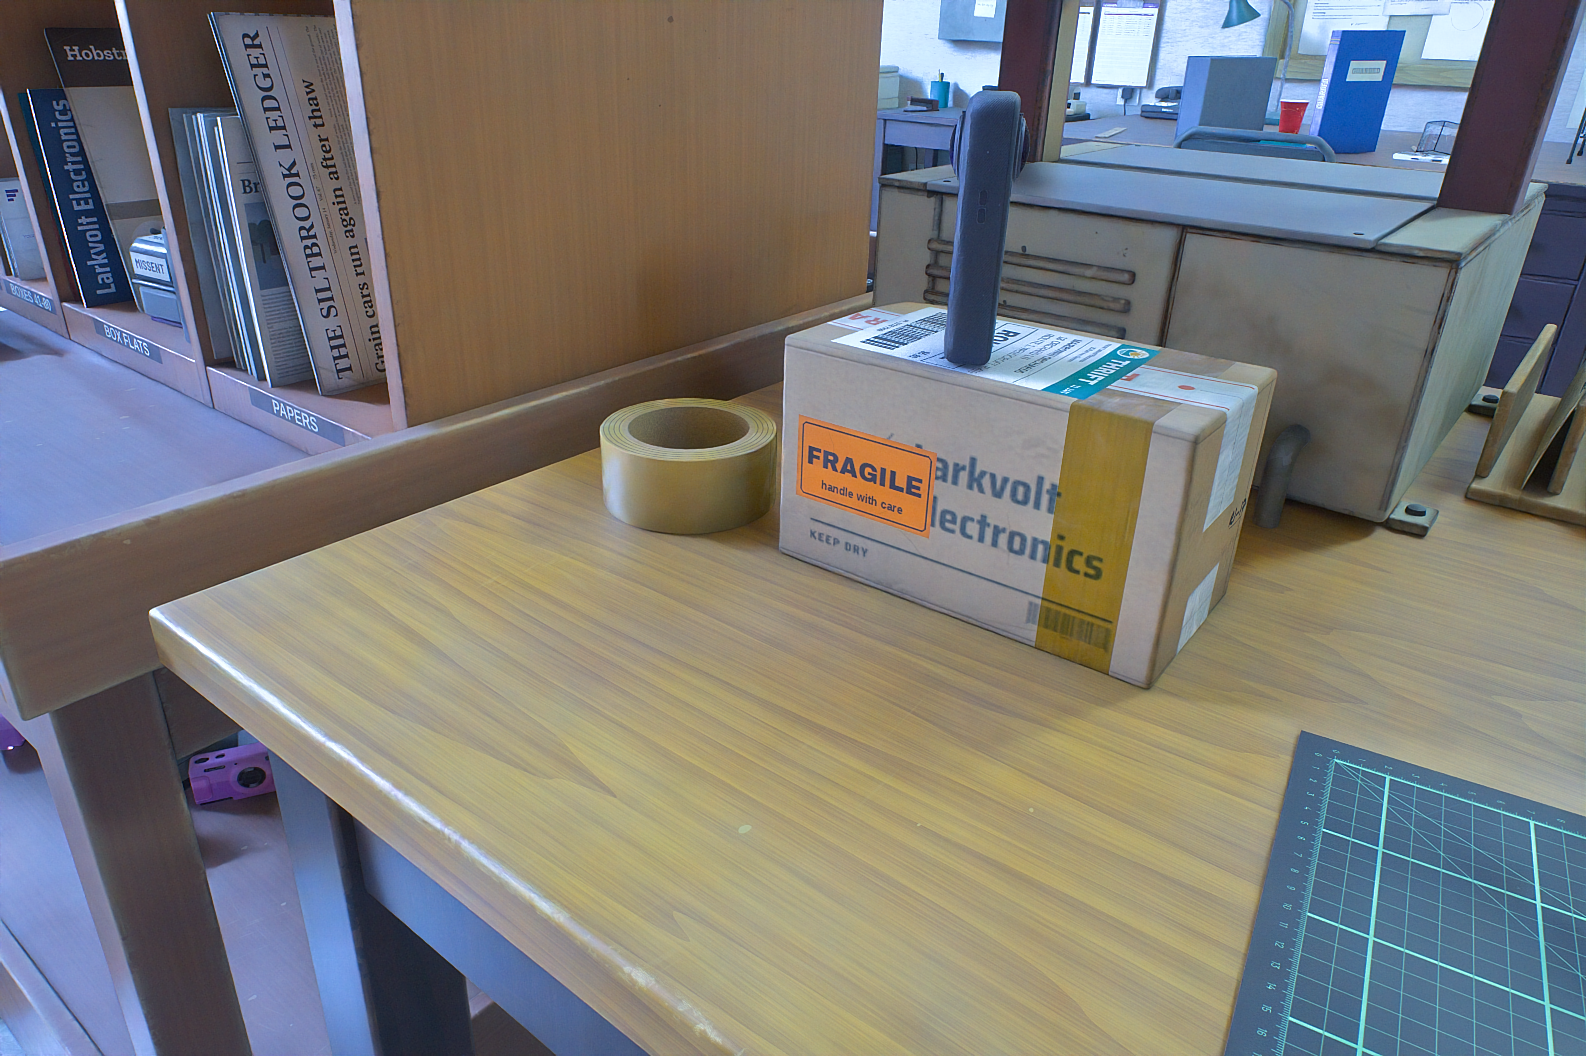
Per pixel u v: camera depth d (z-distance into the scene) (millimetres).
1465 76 3410
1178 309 697
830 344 551
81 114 1005
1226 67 2924
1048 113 893
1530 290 2570
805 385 566
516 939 393
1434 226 662
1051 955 360
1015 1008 340
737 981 346
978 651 530
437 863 416
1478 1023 338
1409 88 3543
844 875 390
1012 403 495
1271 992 345
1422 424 665
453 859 406
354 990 620
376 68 645
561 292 805
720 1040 328
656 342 900
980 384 502
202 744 763
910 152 4767
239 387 886
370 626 535
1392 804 430
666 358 890
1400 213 699
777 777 438
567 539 628
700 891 381
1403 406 633
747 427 679
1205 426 457
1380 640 550
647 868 390
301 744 467
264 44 796
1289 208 707
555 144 762
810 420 571
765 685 498
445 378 746
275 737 485
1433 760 462
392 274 692
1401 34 2797
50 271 1070
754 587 582
